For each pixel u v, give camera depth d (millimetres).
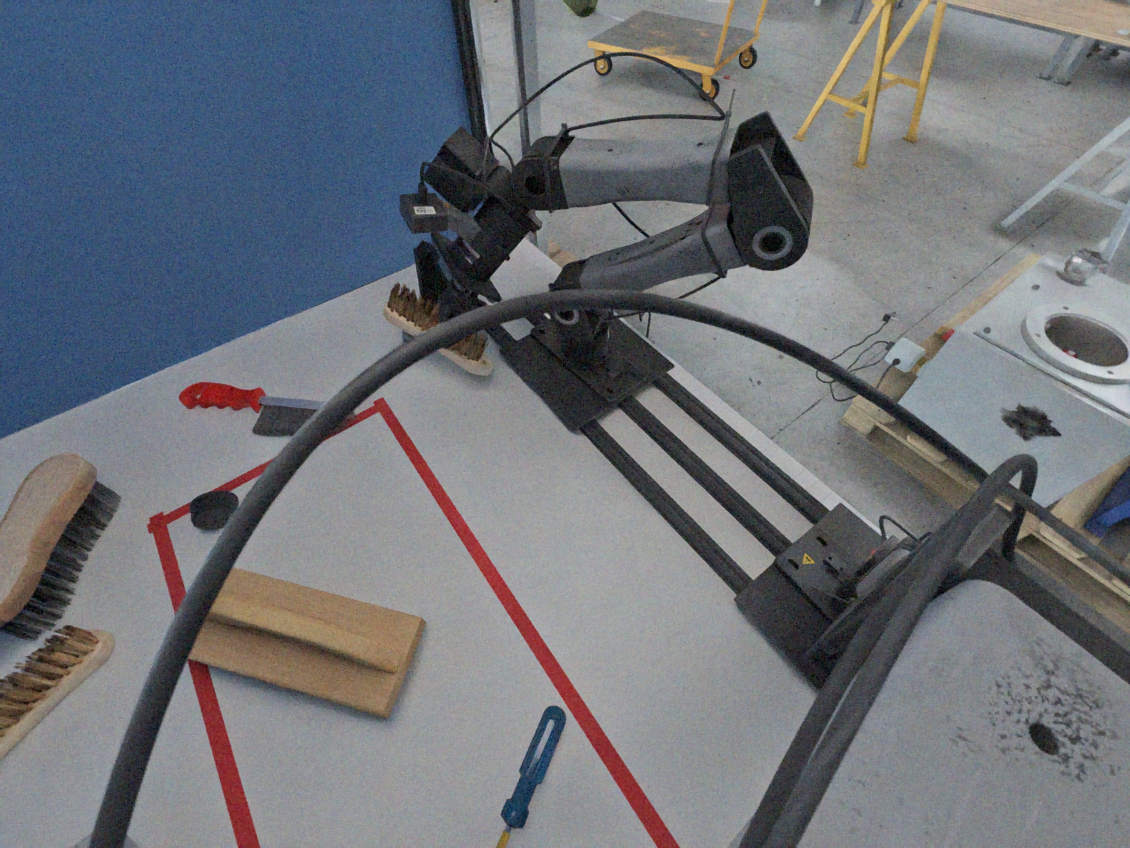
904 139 2817
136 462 701
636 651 545
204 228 716
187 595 74
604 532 628
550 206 560
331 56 679
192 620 73
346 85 711
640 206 2456
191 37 588
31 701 505
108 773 487
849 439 1624
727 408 745
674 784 475
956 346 1284
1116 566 150
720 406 747
